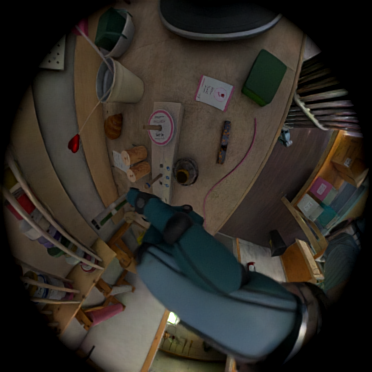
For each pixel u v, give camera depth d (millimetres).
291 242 1150
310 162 524
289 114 265
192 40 82
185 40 84
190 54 104
